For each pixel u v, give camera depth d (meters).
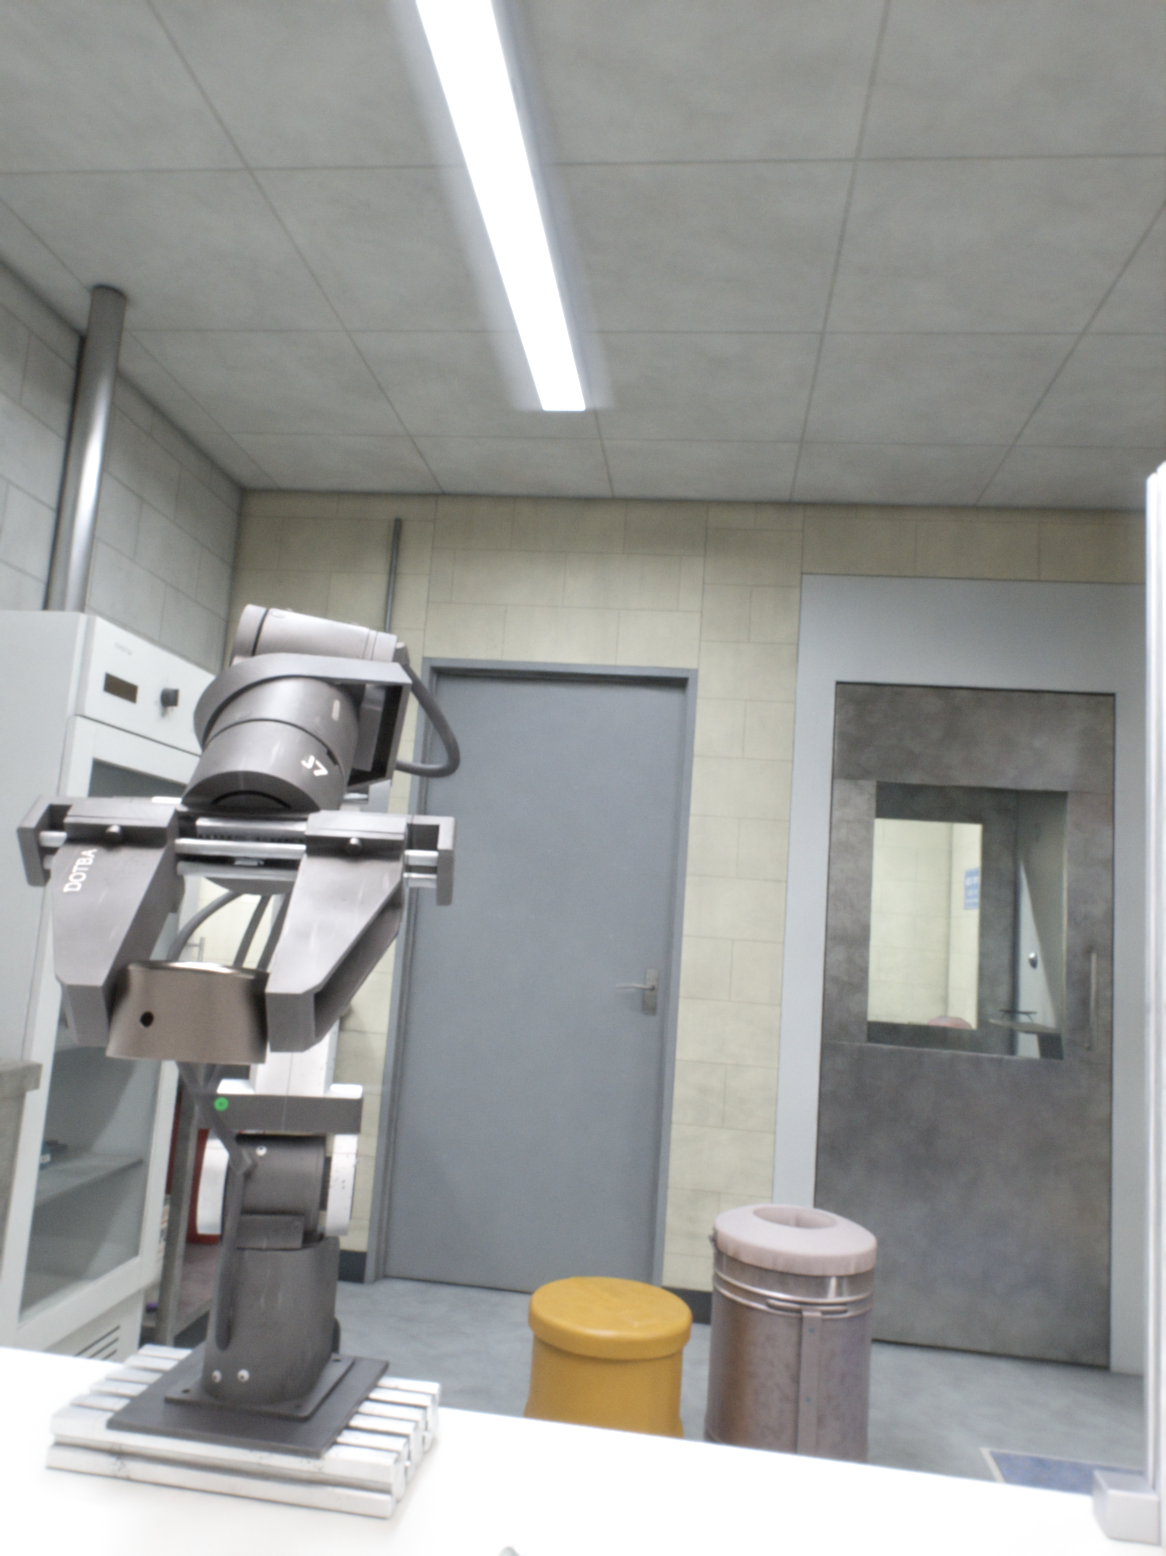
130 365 3.100
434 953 3.742
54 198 2.368
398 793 3.756
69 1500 0.601
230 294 2.695
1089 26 1.738
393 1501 0.609
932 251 2.329
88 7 1.846
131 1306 2.466
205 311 2.783
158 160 2.220
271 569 3.928
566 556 3.803
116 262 2.593
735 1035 3.511
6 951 2.044
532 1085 3.641
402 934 3.686
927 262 2.368
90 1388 0.673
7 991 2.032
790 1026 3.495
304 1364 0.661
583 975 3.672
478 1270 3.579
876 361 2.787
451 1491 0.639
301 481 3.865
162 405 3.340
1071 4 1.700
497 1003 3.693
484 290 2.598
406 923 3.694
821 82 1.892
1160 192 2.101
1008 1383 3.107
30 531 2.786
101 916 0.338
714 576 3.730
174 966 0.313
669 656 3.710
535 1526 0.609
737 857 3.589
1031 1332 3.288
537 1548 0.587
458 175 2.199
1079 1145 3.345
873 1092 3.437
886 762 3.575
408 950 3.724
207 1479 0.618
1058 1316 3.286
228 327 2.853
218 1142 0.668
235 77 1.979
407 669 0.533
